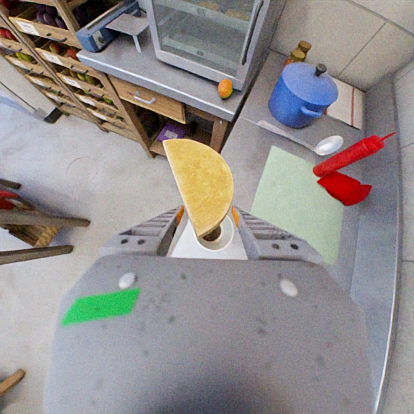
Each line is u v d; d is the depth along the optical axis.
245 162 0.461
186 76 0.549
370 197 0.430
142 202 1.301
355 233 0.425
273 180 0.448
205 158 0.145
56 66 0.906
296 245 0.067
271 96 0.502
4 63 0.939
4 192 0.949
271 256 0.063
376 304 0.310
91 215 1.235
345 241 0.415
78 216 1.224
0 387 0.752
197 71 0.513
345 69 0.586
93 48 0.525
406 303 0.273
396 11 0.381
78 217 1.222
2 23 0.614
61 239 1.163
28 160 1.326
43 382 0.894
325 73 0.420
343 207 0.442
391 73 0.522
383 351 0.261
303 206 0.432
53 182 1.287
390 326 0.270
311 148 0.489
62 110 1.412
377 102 0.536
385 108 0.491
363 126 0.556
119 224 1.234
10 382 0.802
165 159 1.435
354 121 0.547
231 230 0.228
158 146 1.266
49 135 1.415
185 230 0.389
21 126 1.421
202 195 0.126
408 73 0.457
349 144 0.521
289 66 0.431
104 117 1.172
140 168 1.389
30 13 0.627
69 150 1.386
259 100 0.542
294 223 0.415
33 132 1.412
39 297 1.037
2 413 0.806
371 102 0.567
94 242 1.179
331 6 0.447
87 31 0.496
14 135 1.387
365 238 0.397
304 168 0.469
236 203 0.421
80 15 0.585
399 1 0.358
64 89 0.994
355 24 0.458
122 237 0.075
